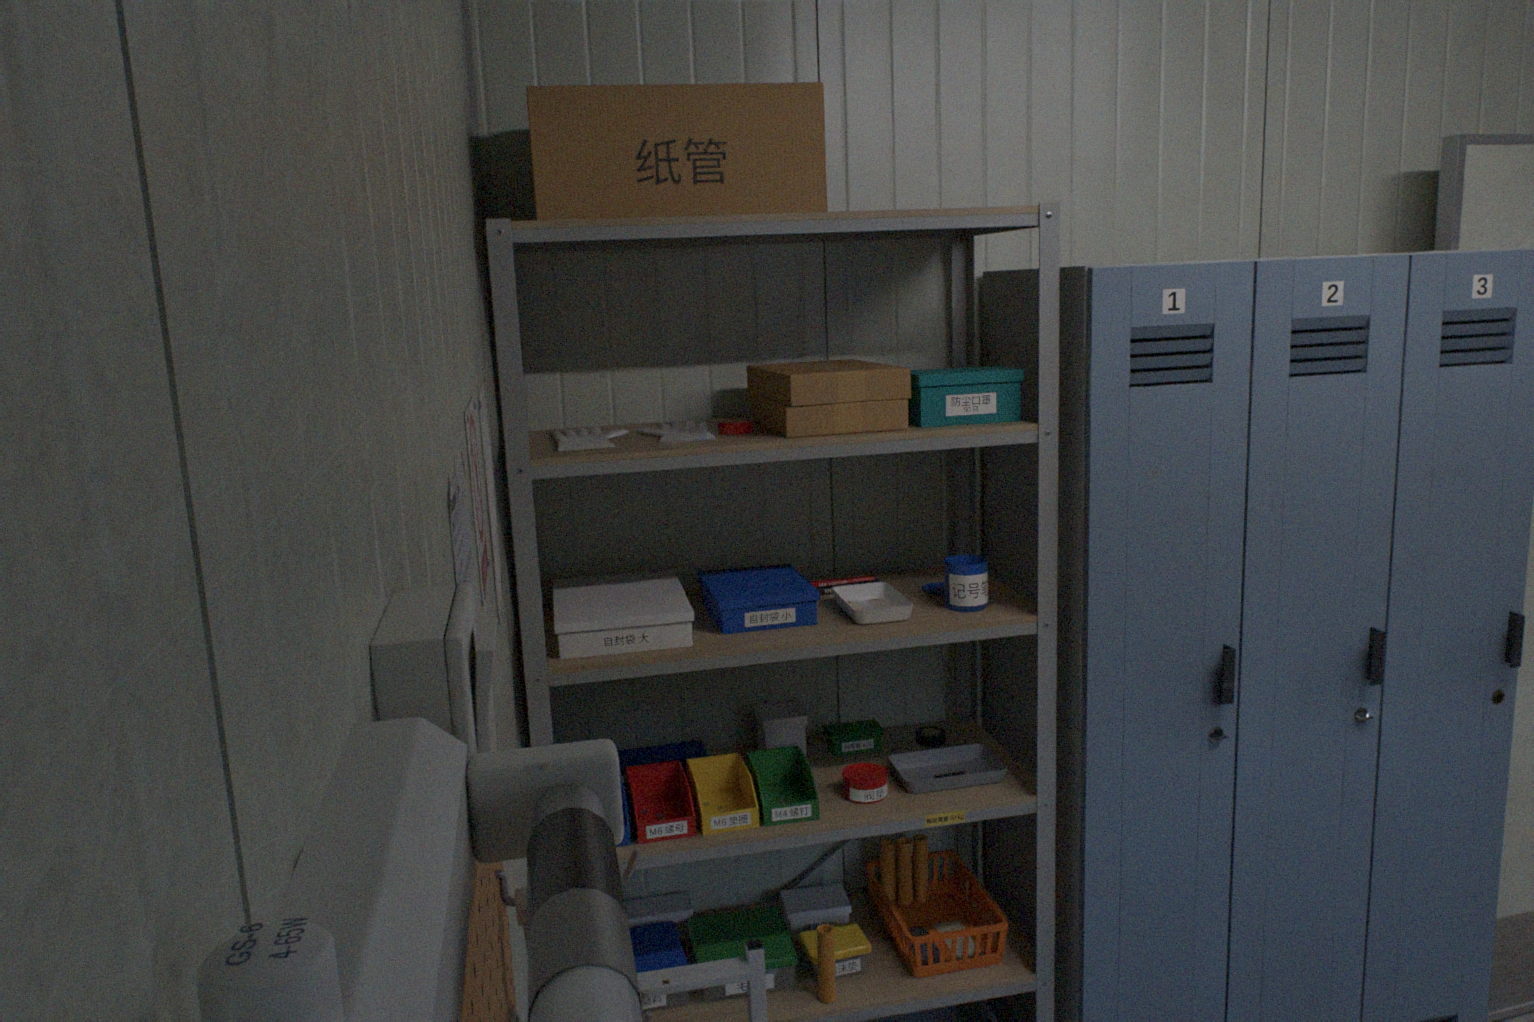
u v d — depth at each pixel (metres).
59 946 0.150
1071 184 2.290
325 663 0.339
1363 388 1.974
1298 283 1.912
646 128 1.736
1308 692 2.063
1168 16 2.269
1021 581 2.195
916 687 2.416
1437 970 2.244
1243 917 2.123
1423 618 2.087
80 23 0.184
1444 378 2.005
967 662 2.405
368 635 0.423
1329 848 2.136
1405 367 1.984
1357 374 1.967
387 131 0.628
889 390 1.893
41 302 0.161
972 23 2.190
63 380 0.167
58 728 0.155
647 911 2.257
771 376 1.957
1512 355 2.028
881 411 1.893
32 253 0.159
